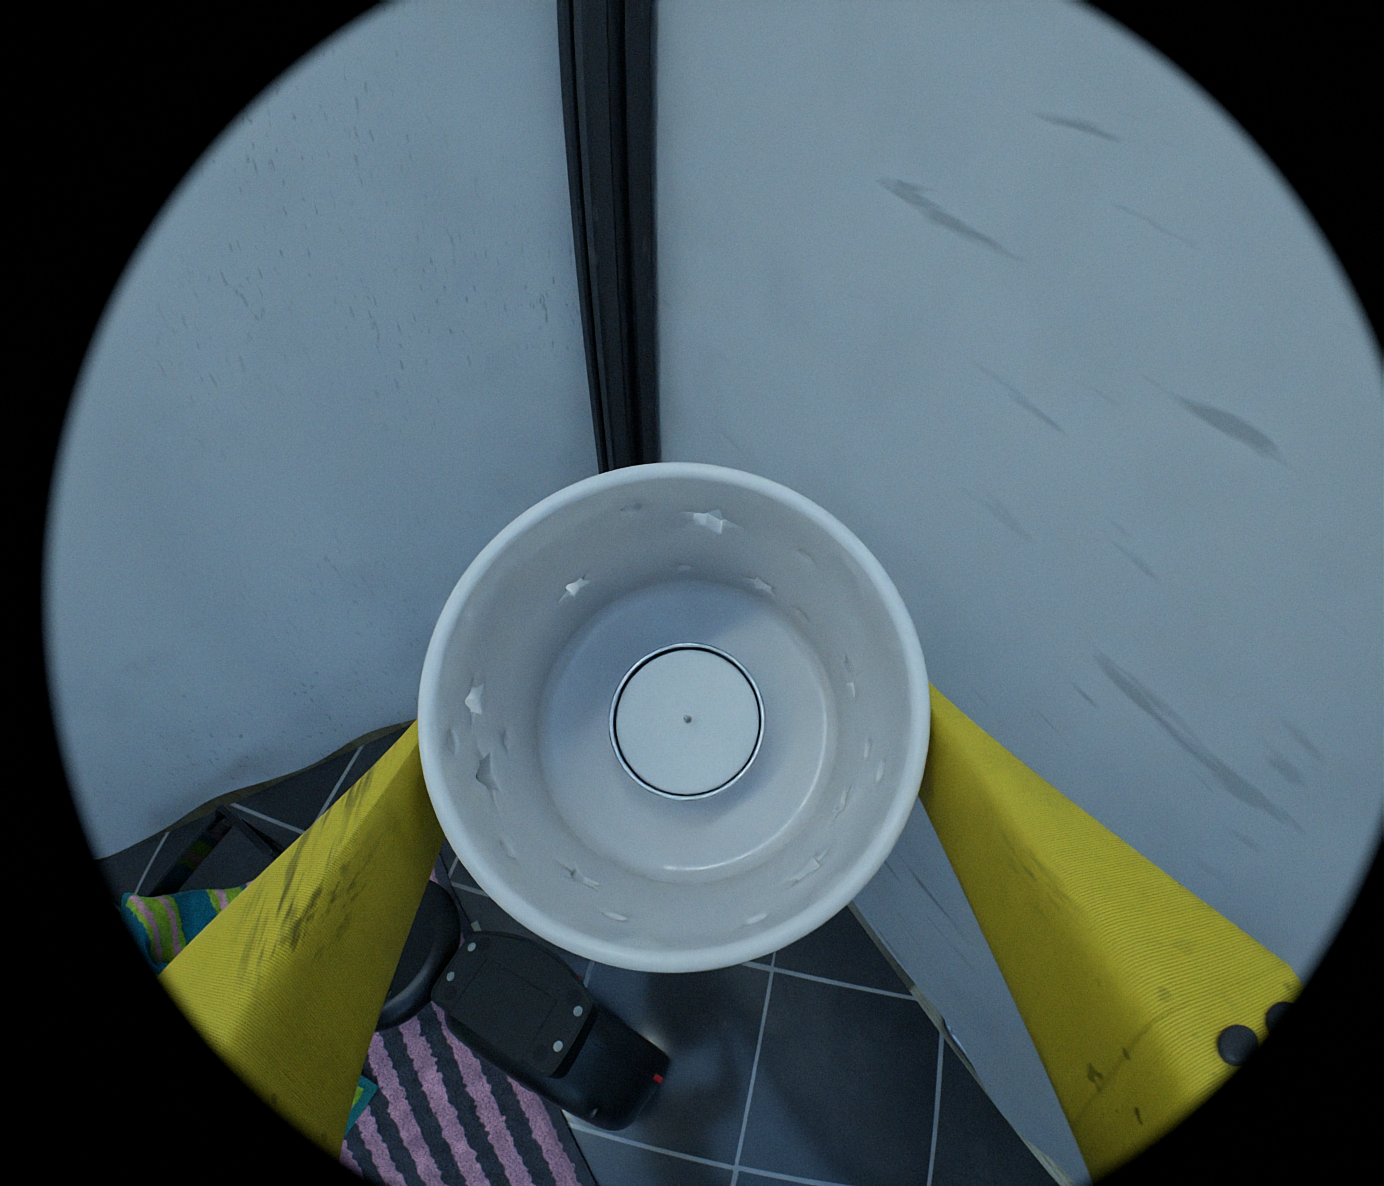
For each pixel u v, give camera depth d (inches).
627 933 3.56
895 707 4.07
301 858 2.67
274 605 13.27
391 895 3.09
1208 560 5.17
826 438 9.48
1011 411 6.53
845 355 8.40
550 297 12.03
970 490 7.47
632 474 4.06
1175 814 6.38
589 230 10.53
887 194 6.69
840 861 3.77
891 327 7.54
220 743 14.70
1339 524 4.06
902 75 5.80
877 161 6.58
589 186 9.84
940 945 12.51
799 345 9.09
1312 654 4.57
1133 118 4.23
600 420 14.17
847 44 6.10
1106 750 6.95
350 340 10.49
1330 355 3.70
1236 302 4.20
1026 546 7.02
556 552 4.53
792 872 4.53
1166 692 5.99
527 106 9.35
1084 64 4.32
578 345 13.08
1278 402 4.20
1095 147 4.63
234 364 9.45
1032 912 2.62
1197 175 4.02
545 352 12.83
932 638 9.13
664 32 8.45
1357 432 3.71
